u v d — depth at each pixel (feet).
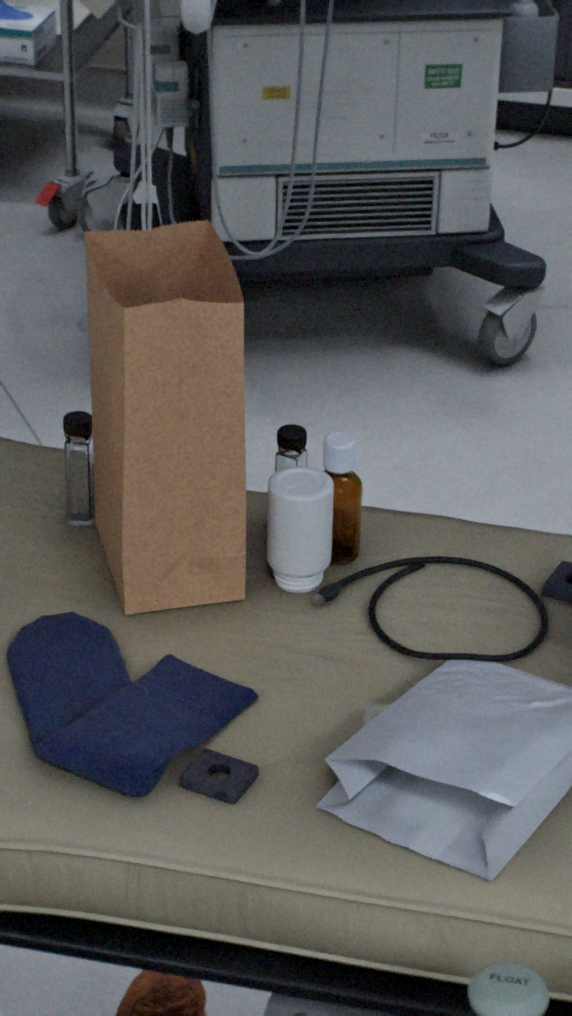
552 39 11.737
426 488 11.102
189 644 5.095
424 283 13.085
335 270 12.061
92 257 5.126
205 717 4.819
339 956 4.507
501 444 11.490
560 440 11.538
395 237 12.017
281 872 4.458
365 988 4.502
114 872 4.532
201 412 4.965
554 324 12.665
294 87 11.469
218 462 5.034
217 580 5.206
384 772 4.702
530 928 4.361
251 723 4.848
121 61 15.032
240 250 11.939
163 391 4.915
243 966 4.550
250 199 11.778
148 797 4.622
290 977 4.525
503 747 4.588
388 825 4.553
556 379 12.104
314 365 12.187
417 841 4.511
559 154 14.788
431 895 4.408
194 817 4.571
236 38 11.287
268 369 12.138
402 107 11.606
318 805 4.602
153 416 4.934
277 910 4.476
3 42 13.246
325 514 5.168
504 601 5.266
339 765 4.585
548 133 15.070
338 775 4.565
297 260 11.989
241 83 11.420
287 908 4.467
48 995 8.037
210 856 4.489
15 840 4.540
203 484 5.063
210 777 4.647
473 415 11.745
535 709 4.773
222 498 5.085
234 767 4.677
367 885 4.428
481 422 11.683
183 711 4.827
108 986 8.082
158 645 5.092
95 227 13.374
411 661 5.053
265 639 5.119
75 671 4.956
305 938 4.502
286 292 12.948
